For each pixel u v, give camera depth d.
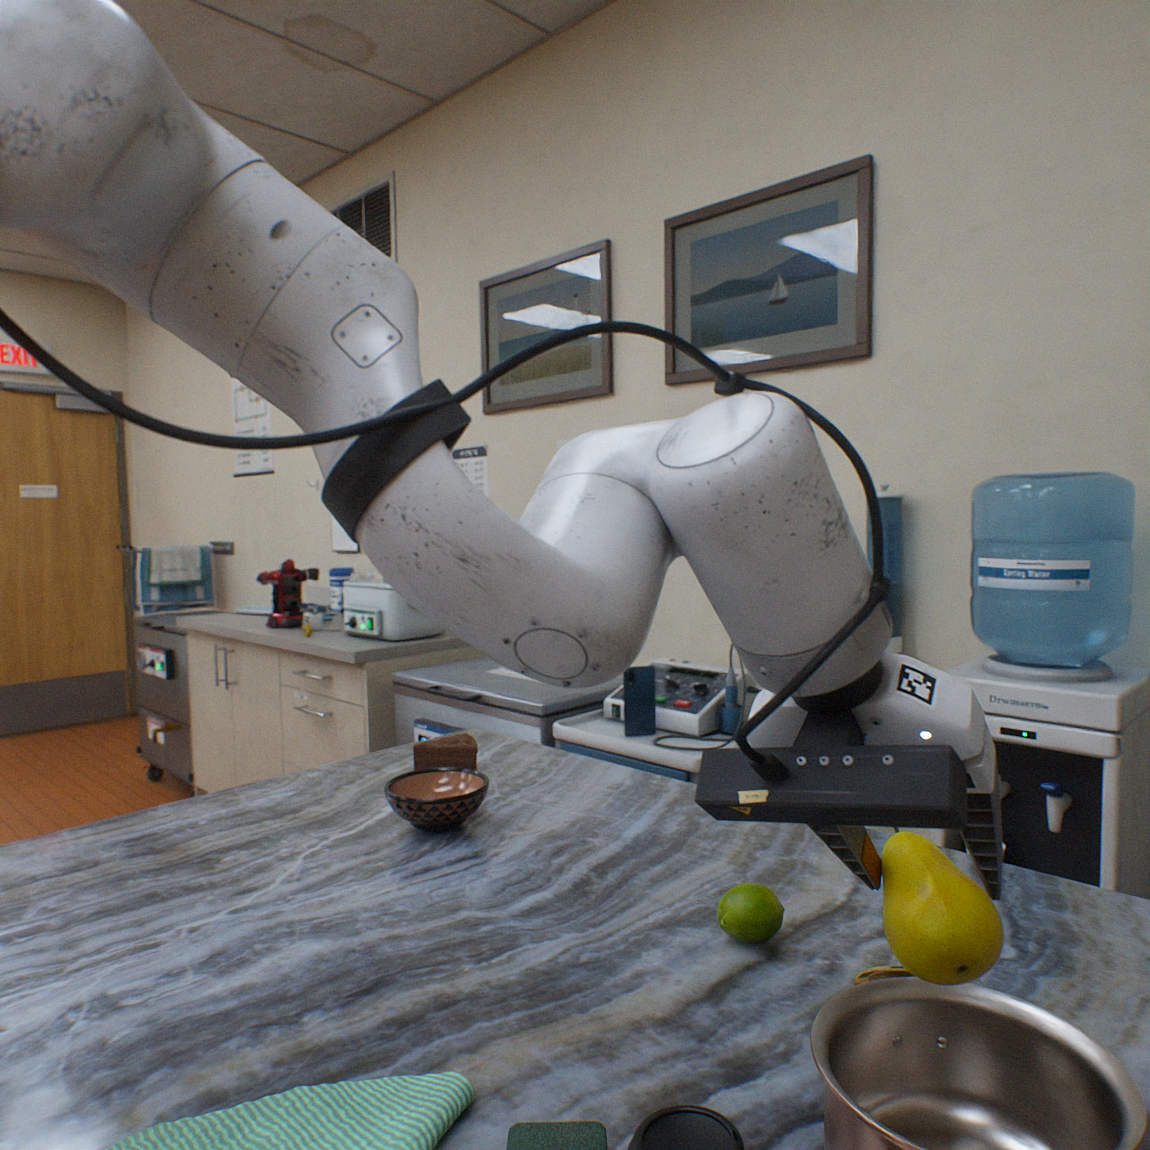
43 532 5.262
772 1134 0.589
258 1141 0.577
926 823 0.372
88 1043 0.704
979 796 0.449
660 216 2.443
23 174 0.262
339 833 1.165
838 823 0.399
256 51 2.756
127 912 0.940
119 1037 0.712
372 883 1.004
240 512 4.529
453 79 2.954
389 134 3.359
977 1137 0.577
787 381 2.188
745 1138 0.585
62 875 1.042
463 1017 0.732
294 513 4.105
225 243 0.328
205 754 3.574
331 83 2.967
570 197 2.689
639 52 2.461
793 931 0.872
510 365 0.330
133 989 0.785
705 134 2.319
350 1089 0.629
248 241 0.330
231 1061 0.678
